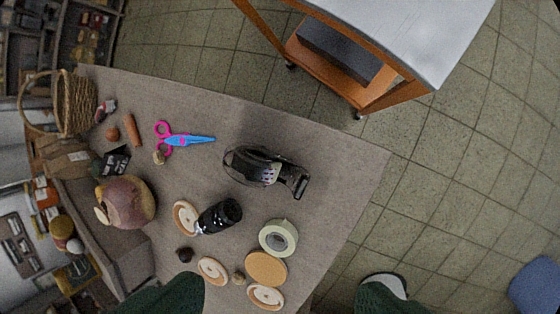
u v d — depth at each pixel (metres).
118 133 0.347
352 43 0.523
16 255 0.852
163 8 1.142
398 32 0.155
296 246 0.241
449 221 0.758
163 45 1.201
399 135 0.796
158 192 0.332
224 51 1.028
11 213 0.843
